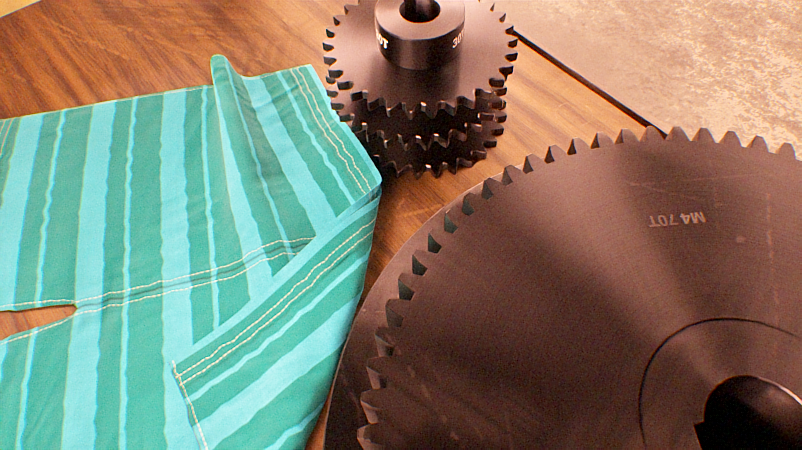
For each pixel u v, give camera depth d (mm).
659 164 259
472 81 339
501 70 348
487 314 221
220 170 385
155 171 391
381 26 333
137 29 479
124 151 402
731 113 1124
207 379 308
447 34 328
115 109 424
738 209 245
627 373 207
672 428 196
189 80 443
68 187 385
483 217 245
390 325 241
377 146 393
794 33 1250
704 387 203
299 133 407
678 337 214
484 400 202
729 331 215
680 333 215
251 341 318
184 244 358
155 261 352
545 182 255
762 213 243
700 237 238
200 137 407
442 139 355
